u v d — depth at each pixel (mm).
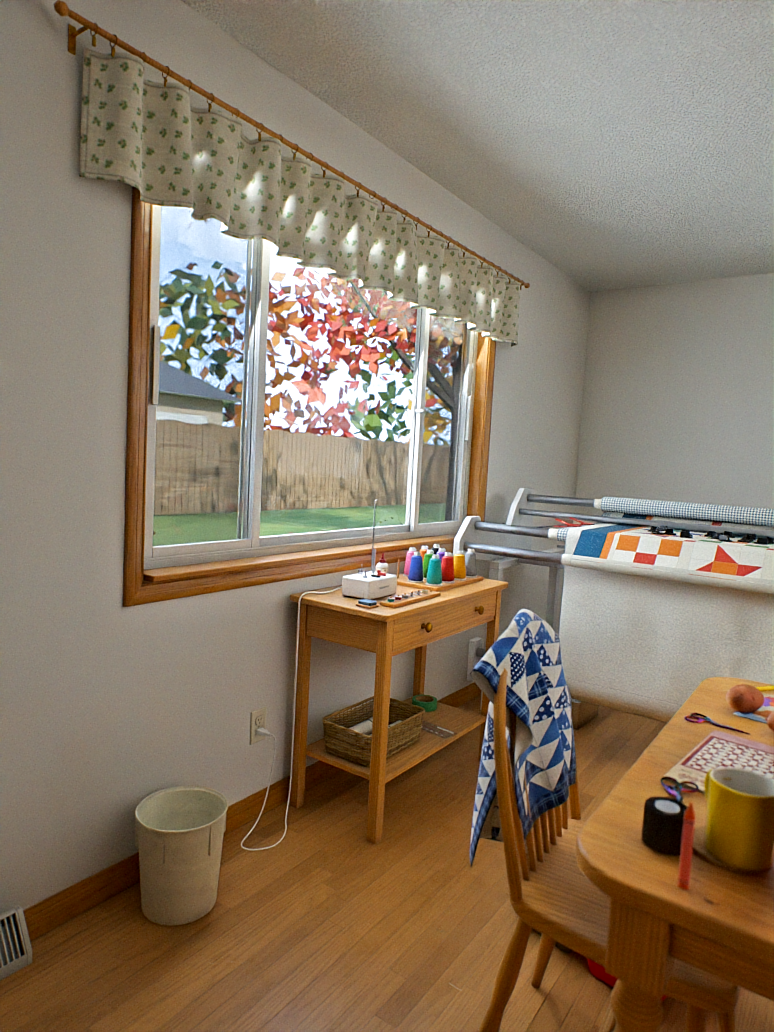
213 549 2140
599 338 4477
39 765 1669
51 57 1543
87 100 1592
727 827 821
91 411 1698
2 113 1469
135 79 1612
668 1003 1587
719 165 2586
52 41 1542
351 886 1958
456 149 2569
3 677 1578
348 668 2675
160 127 1732
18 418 1554
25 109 1507
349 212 2386
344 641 2231
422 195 2804
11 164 1493
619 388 4413
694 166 2605
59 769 1713
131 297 1752
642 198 2934
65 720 1715
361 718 2559
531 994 1592
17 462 1561
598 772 2786
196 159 1840
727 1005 1037
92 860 1814
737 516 2980
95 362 1695
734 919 733
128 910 1807
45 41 1529
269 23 1877
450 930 1796
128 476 1785
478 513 3458
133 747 1888
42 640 1647
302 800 2392
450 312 2918
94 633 1759
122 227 1722
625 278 4154
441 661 3288
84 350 1669
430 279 2767
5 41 1462
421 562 2591
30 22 1500
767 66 1952
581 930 1159
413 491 3085
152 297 1881
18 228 1517
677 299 4191
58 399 1626
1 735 1586
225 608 2120
